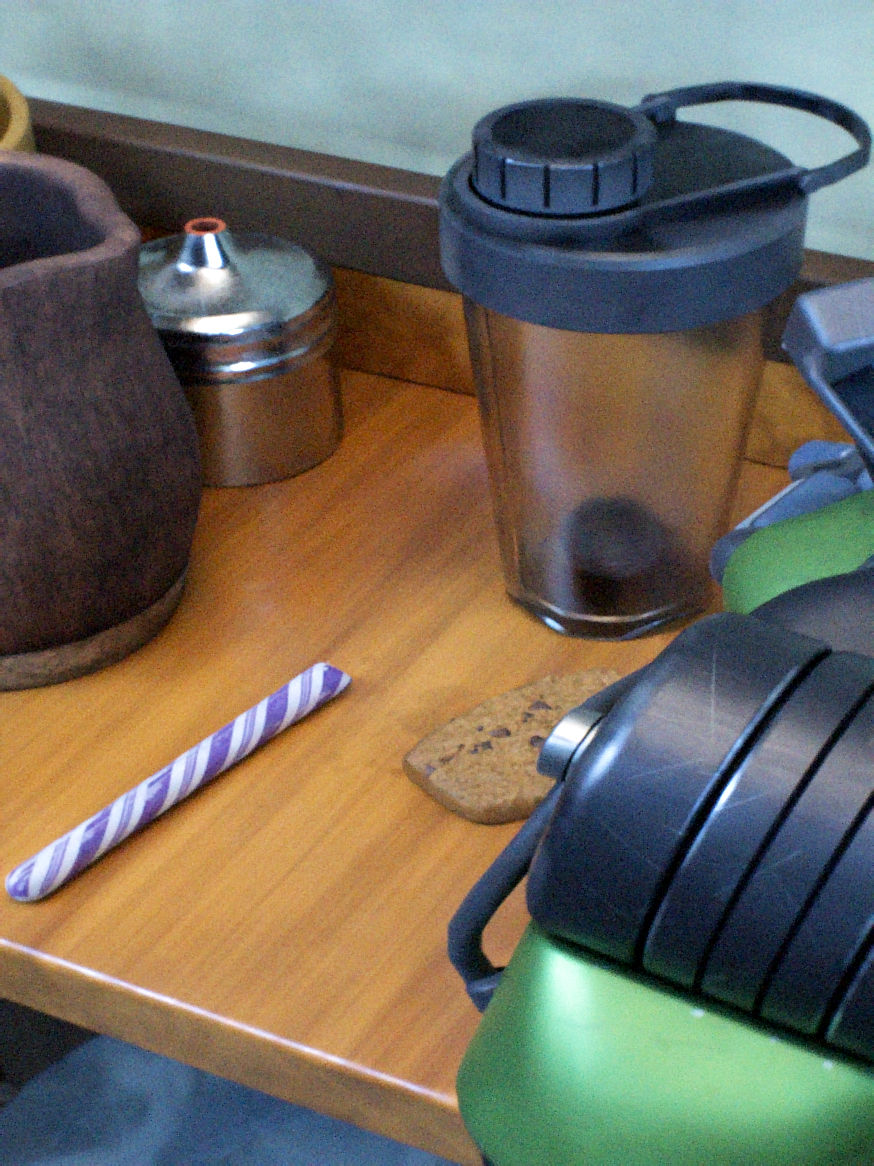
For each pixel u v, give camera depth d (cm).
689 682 36.3
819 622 41.5
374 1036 61.1
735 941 35.7
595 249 61.1
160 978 63.0
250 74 81.6
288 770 69.6
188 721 71.6
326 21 78.3
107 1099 96.7
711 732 35.8
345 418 85.2
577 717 39.2
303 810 68.2
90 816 68.3
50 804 68.7
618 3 72.6
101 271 62.8
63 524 67.1
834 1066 37.3
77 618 70.5
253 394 78.6
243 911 64.9
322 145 82.5
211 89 82.9
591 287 61.4
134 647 74.0
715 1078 37.5
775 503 52.7
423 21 76.5
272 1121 95.3
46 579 68.2
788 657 37.1
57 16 83.7
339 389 82.4
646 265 60.8
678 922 36.0
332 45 79.0
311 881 65.8
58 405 64.9
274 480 81.9
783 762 35.4
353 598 76.4
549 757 39.0
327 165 81.9
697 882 35.5
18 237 70.3
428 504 80.6
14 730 71.5
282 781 69.3
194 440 71.3
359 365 87.4
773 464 81.7
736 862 35.2
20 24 84.8
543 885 36.9
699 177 64.2
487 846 66.8
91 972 63.3
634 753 35.8
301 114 81.9
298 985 62.6
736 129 74.1
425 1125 60.5
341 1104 61.8
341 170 81.6
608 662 73.3
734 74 72.6
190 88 83.3
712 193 62.1
